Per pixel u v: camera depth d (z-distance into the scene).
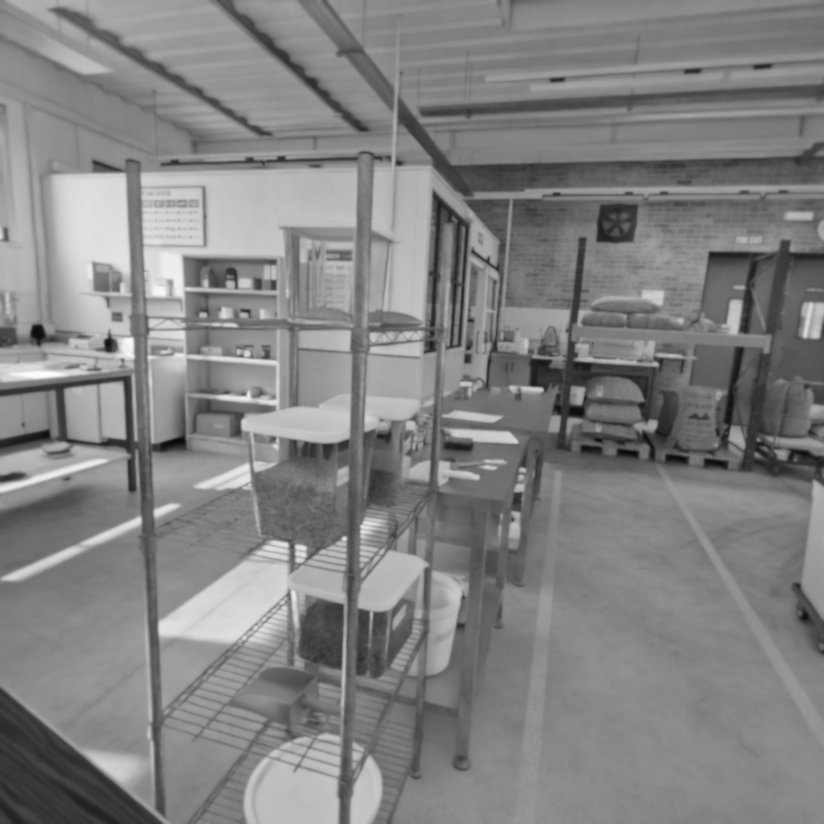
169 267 5.326
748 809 1.591
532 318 8.620
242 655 2.174
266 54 5.179
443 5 4.178
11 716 0.628
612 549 3.402
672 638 2.454
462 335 6.595
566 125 6.307
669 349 8.136
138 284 0.955
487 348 8.195
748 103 5.697
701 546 3.524
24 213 5.462
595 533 3.650
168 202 5.198
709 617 2.651
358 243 0.826
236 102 6.368
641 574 3.077
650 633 2.485
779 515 4.214
